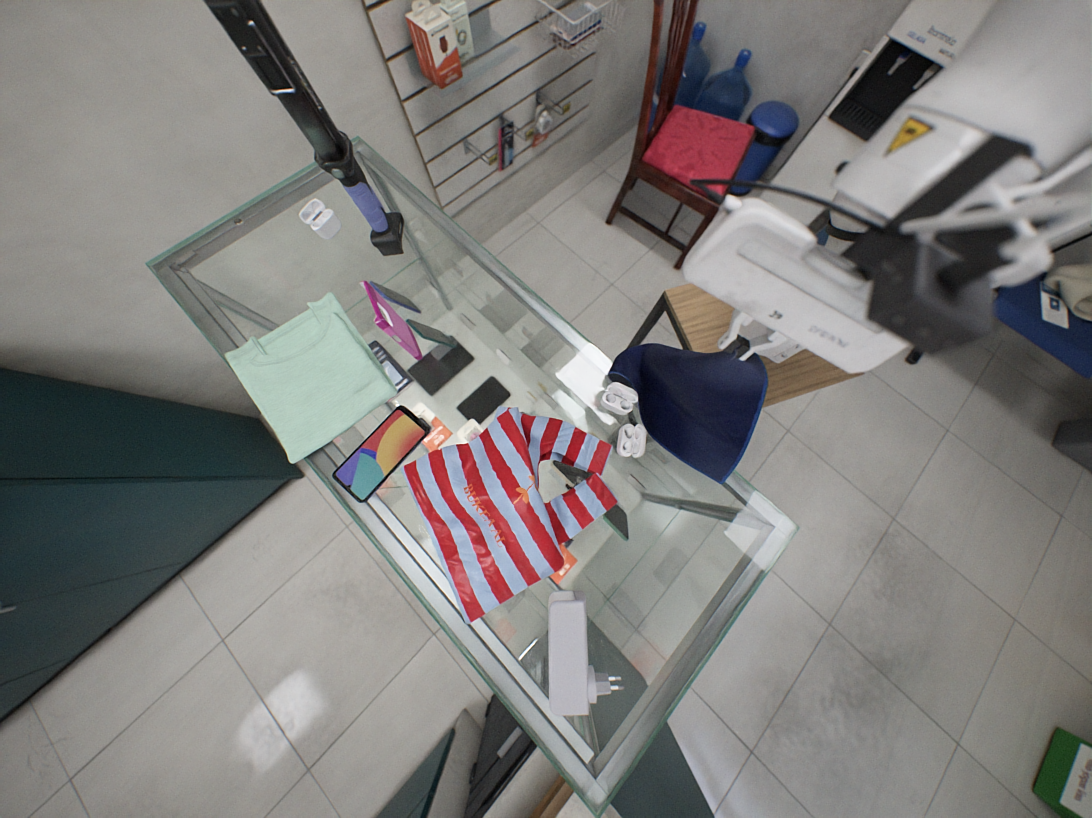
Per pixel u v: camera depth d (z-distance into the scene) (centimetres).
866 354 26.9
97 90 60.3
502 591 44.1
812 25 140.7
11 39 51.7
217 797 108.4
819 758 116.8
